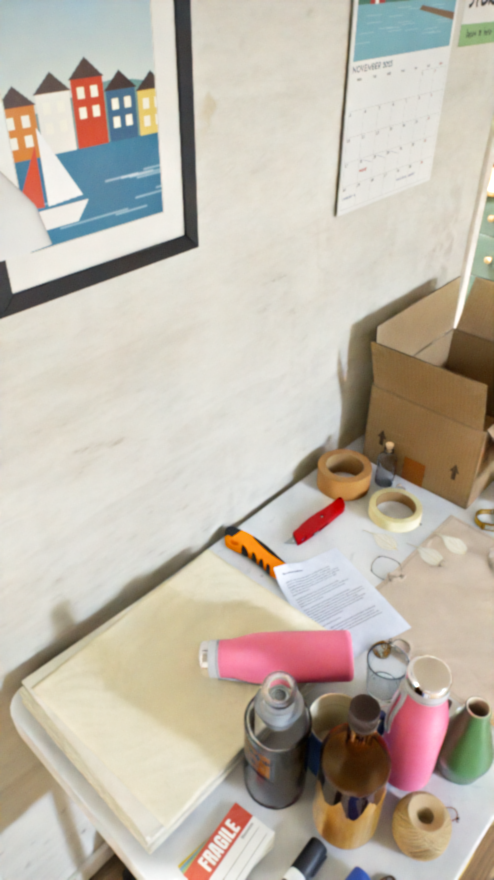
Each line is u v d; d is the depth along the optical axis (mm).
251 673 932
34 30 626
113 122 728
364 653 1052
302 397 1297
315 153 1025
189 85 775
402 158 1193
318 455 1448
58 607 1022
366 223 1210
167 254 861
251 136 912
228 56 827
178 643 1025
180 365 998
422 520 1297
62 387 851
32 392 819
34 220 494
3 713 1031
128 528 1068
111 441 957
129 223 802
